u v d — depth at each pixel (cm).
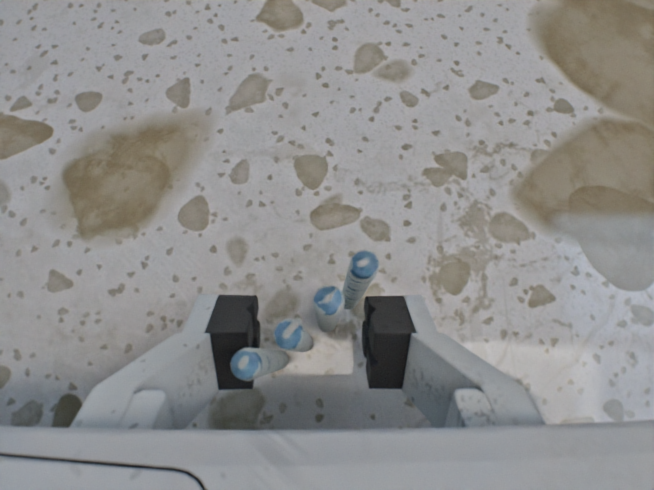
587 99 14.9
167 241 13.3
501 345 12.4
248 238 13.4
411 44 15.6
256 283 12.9
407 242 13.3
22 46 15.6
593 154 14.3
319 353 12.3
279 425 11.7
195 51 15.5
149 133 14.5
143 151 14.3
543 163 14.2
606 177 14.0
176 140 14.4
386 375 9.3
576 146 14.4
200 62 15.3
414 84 15.1
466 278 13.0
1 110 14.8
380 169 14.1
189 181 13.9
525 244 13.3
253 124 14.6
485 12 16.1
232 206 13.7
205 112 14.7
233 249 13.2
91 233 13.4
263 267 13.1
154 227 13.5
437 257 13.2
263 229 13.4
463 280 13.0
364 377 12.1
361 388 12.0
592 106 14.8
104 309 12.7
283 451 5.1
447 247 13.3
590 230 13.4
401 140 14.4
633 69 15.3
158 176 14.0
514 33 15.8
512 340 12.4
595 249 13.3
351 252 13.2
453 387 7.8
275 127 14.5
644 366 12.2
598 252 13.2
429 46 15.6
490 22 15.9
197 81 15.1
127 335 12.5
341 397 12.0
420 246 13.3
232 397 12.0
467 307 12.7
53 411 11.8
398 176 14.0
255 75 15.2
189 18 16.0
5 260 13.1
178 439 5.3
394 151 14.3
